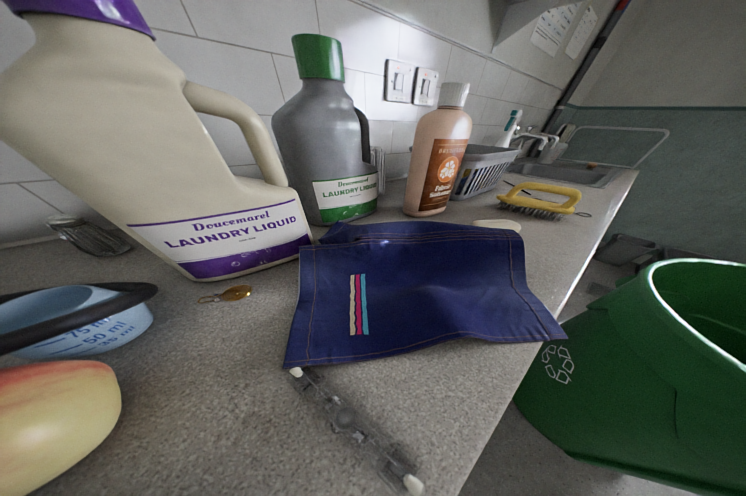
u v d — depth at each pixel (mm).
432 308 200
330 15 345
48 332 122
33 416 95
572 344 588
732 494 362
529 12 540
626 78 1264
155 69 125
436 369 169
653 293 412
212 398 146
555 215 438
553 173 1088
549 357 660
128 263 268
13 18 203
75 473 113
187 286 237
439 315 191
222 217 193
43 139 116
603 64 1241
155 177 149
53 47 107
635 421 438
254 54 319
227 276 242
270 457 122
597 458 589
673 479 435
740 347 595
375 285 247
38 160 124
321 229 371
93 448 112
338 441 129
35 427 94
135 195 151
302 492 111
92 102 117
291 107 244
